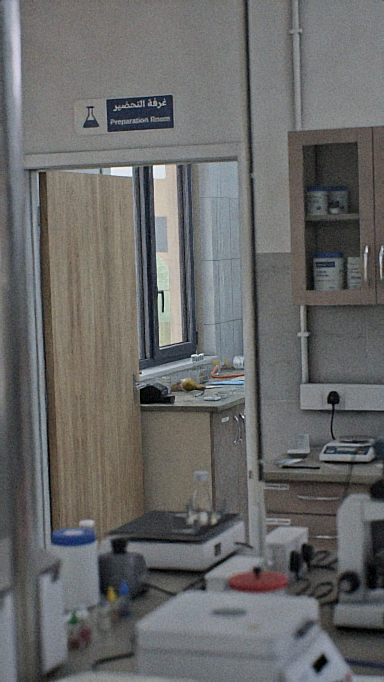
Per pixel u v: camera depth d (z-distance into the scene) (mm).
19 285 2407
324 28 5666
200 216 9059
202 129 5881
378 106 5613
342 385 5704
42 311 6879
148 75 5948
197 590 3686
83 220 6687
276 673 2403
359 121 5644
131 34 5961
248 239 3566
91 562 3547
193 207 9071
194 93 5882
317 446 5771
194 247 9089
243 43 3532
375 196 5319
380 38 5589
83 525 3830
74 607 3533
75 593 3531
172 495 7386
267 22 5748
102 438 6873
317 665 2513
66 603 3536
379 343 5684
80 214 6656
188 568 3865
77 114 6073
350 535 3297
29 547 2437
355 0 5613
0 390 6311
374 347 5693
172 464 7373
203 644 2436
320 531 5199
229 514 4145
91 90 6045
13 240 2399
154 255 8427
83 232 6686
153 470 7414
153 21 5922
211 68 5847
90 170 7388
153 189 8418
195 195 9060
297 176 5420
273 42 5745
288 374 5829
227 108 5836
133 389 7238
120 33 5978
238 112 5820
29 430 2429
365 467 5220
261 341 5860
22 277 2410
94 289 6798
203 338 9115
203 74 5861
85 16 6029
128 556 3642
